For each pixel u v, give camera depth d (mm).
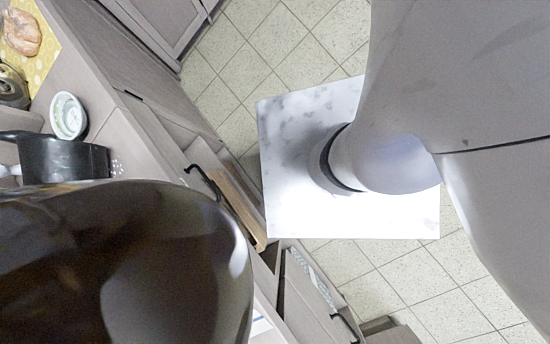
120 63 525
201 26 1084
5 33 310
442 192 849
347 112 347
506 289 70
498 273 69
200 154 777
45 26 317
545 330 63
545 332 64
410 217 336
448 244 866
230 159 1060
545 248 50
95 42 475
